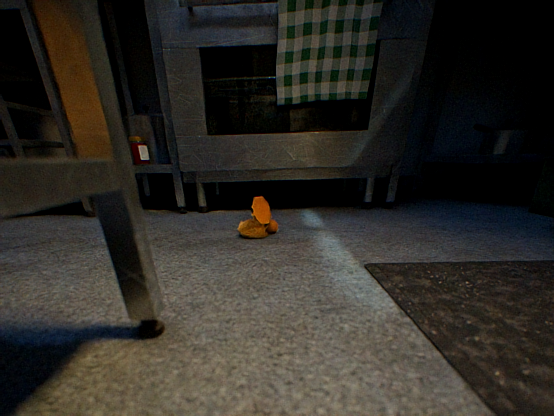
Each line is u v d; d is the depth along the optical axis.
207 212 1.405
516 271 0.600
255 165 1.216
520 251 0.739
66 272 0.691
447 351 0.372
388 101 1.092
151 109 1.668
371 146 1.169
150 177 1.857
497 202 1.444
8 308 0.526
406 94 1.079
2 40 1.262
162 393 0.323
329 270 0.655
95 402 0.314
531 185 1.698
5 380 0.350
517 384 0.313
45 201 0.209
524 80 1.560
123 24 1.483
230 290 0.571
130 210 0.330
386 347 0.389
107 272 0.683
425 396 0.309
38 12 0.244
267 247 0.836
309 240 0.892
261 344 0.403
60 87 0.270
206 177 1.283
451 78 1.563
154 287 0.397
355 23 0.936
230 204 1.637
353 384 0.328
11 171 0.182
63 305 0.531
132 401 0.314
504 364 0.342
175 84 1.081
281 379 0.338
